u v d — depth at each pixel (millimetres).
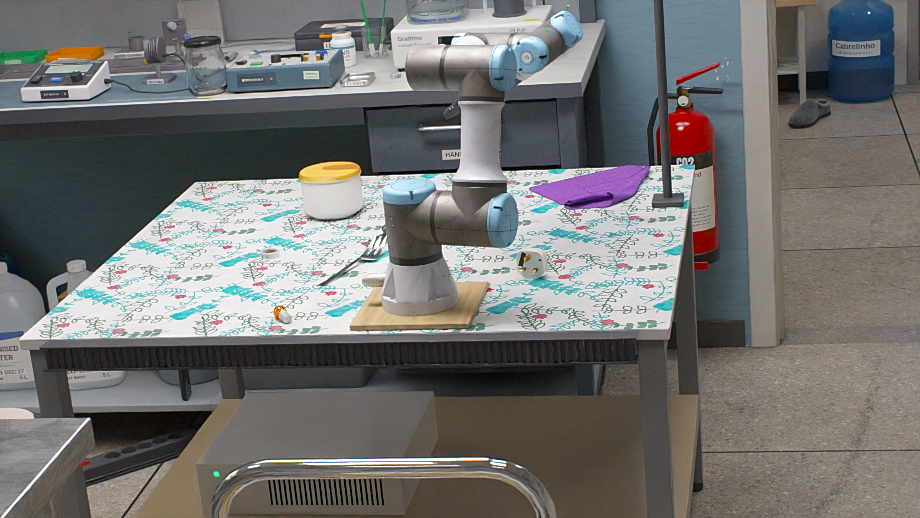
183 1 4348
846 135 6411
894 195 5641
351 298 2912
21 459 1967
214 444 3335
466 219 2694
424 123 3751
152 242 3331
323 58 3774
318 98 3707
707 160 4197
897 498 3602
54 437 2020
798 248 5210
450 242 2732
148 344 2791
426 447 3416
